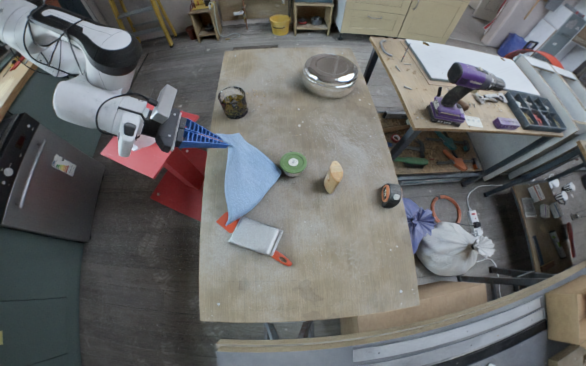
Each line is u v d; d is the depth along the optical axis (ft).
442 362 1.227
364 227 1.980
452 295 2.627
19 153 2.305
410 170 3.938
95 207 4.427
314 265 1.845
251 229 1.897
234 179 1.885
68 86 0.961
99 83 1.095
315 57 2.497
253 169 2.159
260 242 1.840
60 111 0.967
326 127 2.439
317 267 1.838
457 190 4.595
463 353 1.243
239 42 6.871
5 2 0.624
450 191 4.587
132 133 1.155
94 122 1.104
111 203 4.477
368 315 2.585
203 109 5.556
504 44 6.754
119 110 1.140
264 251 1.802
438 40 6.283
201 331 3.441
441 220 4.308
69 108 0.977
